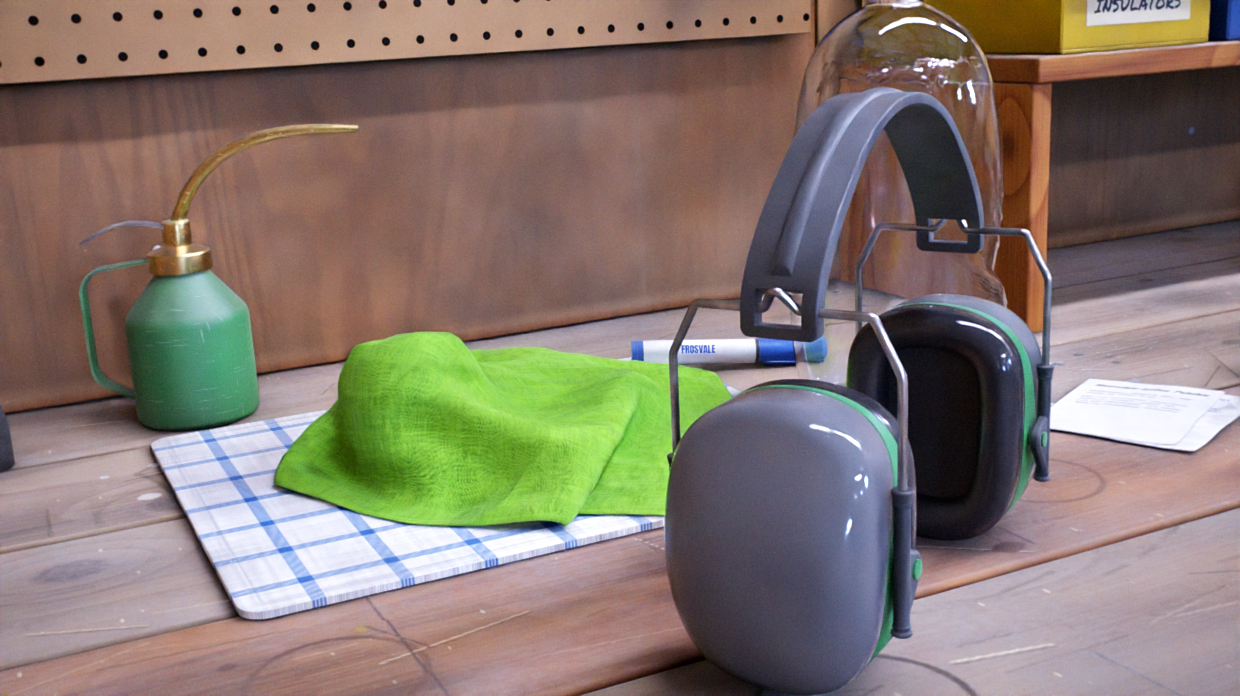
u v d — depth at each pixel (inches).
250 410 34.72
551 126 41.23
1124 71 38.35
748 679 19.08
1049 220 50.90
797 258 18.42
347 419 28.50
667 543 19.16
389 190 39.39
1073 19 37.44
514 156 40.90
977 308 23.88
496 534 25.67
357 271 39.46
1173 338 37.96
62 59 34.06
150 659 21.69
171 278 33.63
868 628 18.26
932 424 24.49
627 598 23.05
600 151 42.13
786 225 18.66
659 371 34.70
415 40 37.94
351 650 21.65
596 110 41.79
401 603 23.30
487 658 21.16
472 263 40.99
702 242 44.41
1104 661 20.13
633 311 43.79
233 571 24.55
